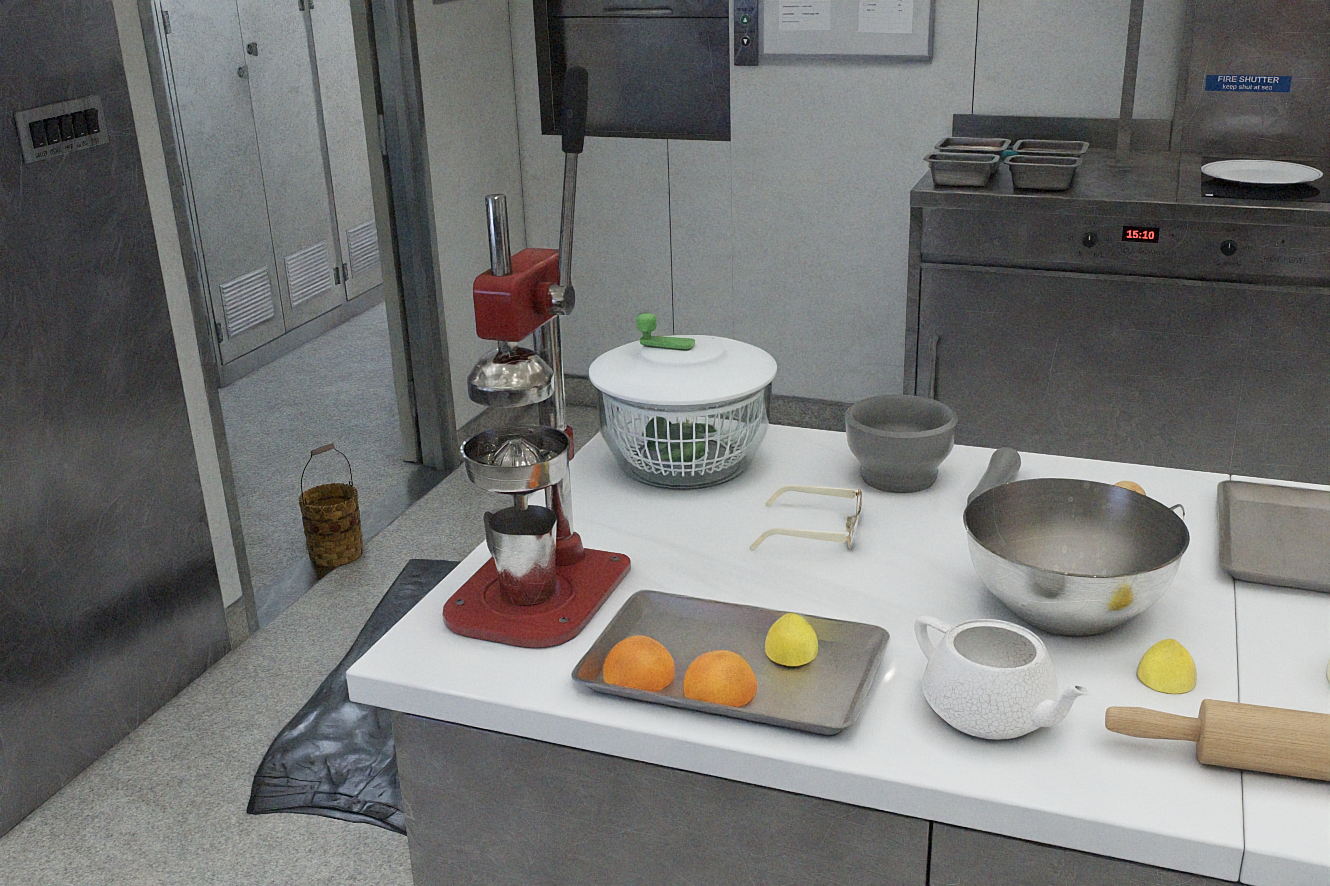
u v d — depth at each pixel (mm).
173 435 2823
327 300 5264
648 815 1394
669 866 1411
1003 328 3231
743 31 3779
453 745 1457
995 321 3231
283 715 2839
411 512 3739
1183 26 3383
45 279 2451
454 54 3742
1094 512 1557
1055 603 1379
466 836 1504
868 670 1379
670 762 1317
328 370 4864
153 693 2851
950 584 1561
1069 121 3552
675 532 1708
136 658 2790
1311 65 3290
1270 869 1128
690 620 1502
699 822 1373
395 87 3564
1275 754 1189
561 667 1424
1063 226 3082
